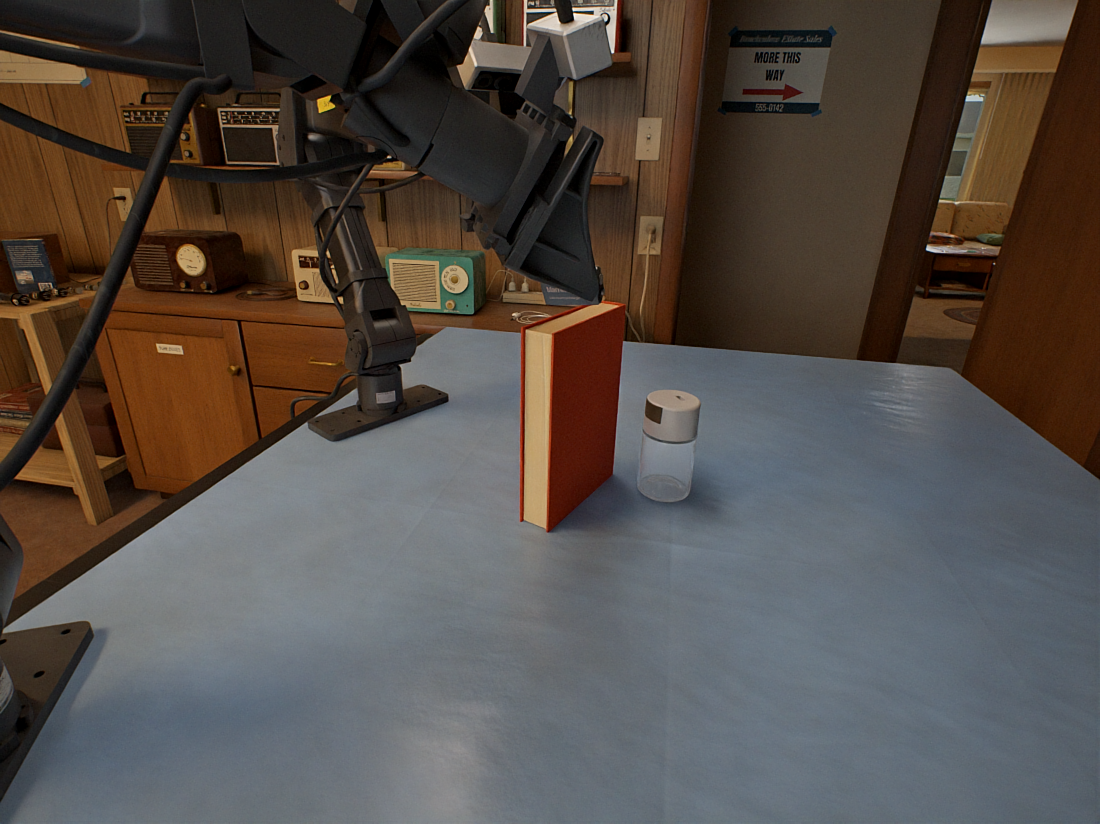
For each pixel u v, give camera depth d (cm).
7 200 219.4
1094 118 132.6
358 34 30.0
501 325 157.0
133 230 24.1
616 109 167.3
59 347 175.1
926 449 76.7
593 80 165.7
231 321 168.5
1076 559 55.4
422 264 161.8
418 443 75.4
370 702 39.3
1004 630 46.6
